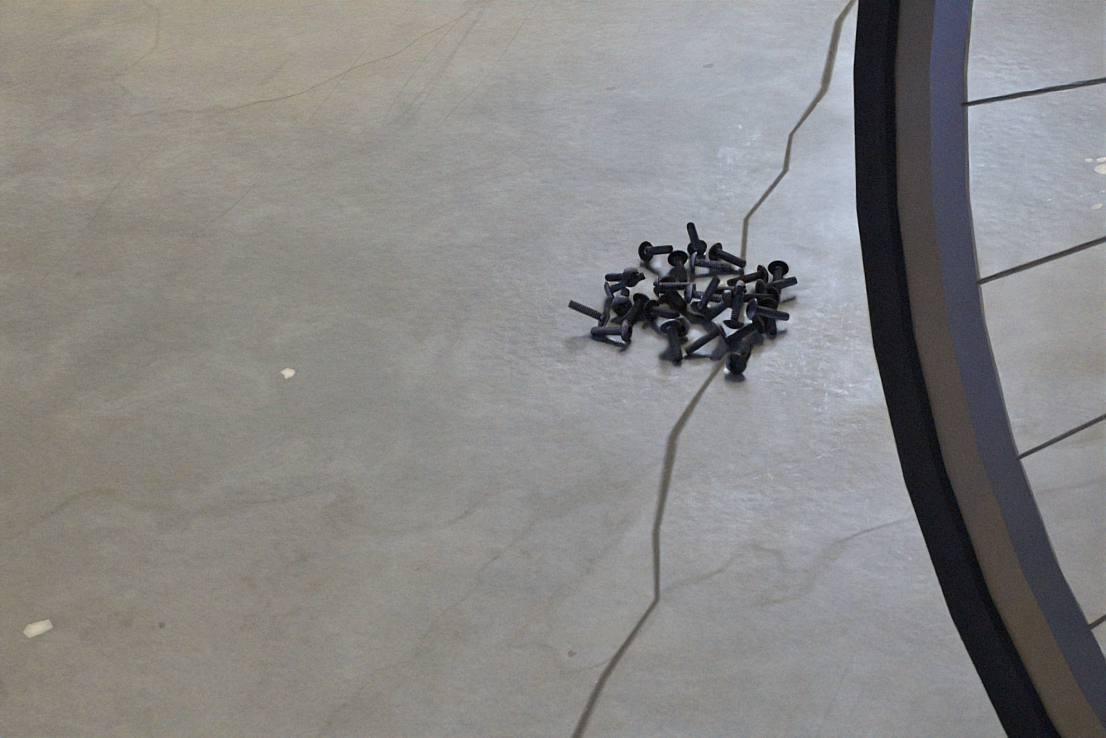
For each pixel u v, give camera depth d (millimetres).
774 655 807
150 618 873
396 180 1179
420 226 1131
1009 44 1230
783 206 1101
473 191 1157
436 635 842
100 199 1204
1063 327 973
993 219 1064
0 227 1190
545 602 851
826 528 869
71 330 1082
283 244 1132
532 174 1166
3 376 1052
